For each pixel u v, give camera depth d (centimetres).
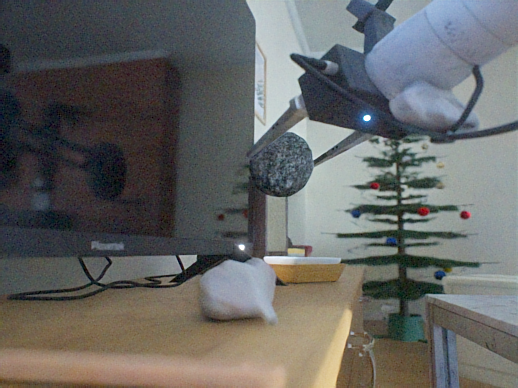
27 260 65.8
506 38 30.6
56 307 40.7
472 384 168.2
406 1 292.3
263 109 216.2
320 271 74.5
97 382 17.3
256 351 23.8
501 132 30.3
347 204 344.5
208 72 62.3
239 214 74.7
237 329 30.3
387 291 238.6
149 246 44.2
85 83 34.9
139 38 43.5
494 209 317.3
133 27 42.4
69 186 32.6
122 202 39.5
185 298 49.2
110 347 24.4
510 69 331.1
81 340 26.2
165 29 49.2
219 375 16.8
